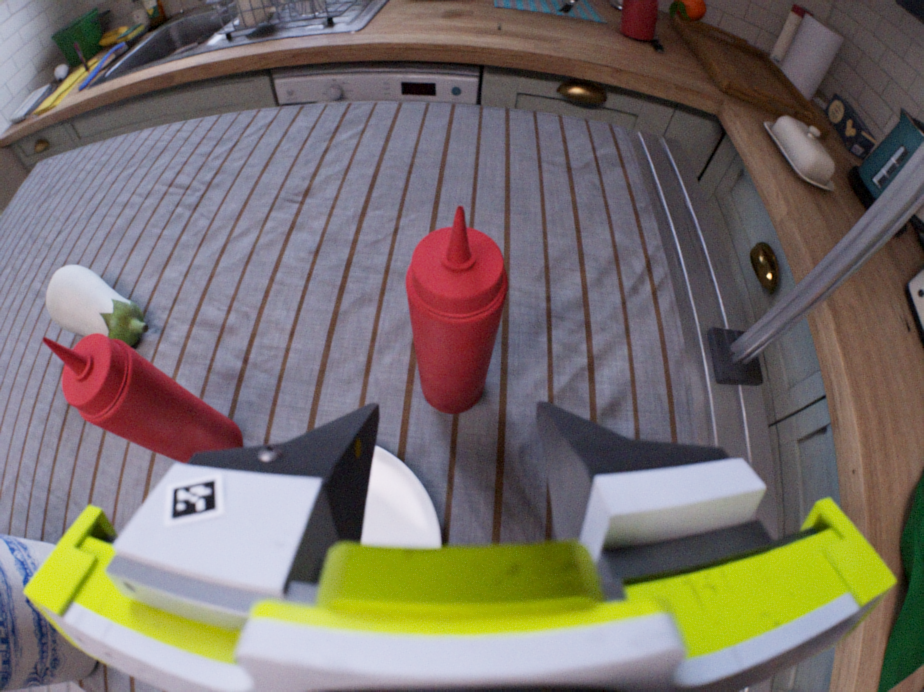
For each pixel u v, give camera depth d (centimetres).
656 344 37.8
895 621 20.0
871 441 30.3
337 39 62.1
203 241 41.7
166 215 43.8
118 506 27.7
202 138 51.6
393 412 33.9
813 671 27.0
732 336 37.4
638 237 44.1
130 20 85.8
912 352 36.3
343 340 36.7
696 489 7.1
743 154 56.1
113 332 31.4
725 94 61.6
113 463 29.5
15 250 41.9
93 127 74.7
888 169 42.9
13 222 45.3
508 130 52.1
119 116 73.6
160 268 39.9
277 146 49.7
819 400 42.3
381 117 52.7
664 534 7.0
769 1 70.9
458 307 19.5
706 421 35.7
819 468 39.8
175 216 43.7
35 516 25.2
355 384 34.8
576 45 63.8
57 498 26.7
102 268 39.9
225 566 5.3
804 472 42.7
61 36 64.7
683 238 44.8
